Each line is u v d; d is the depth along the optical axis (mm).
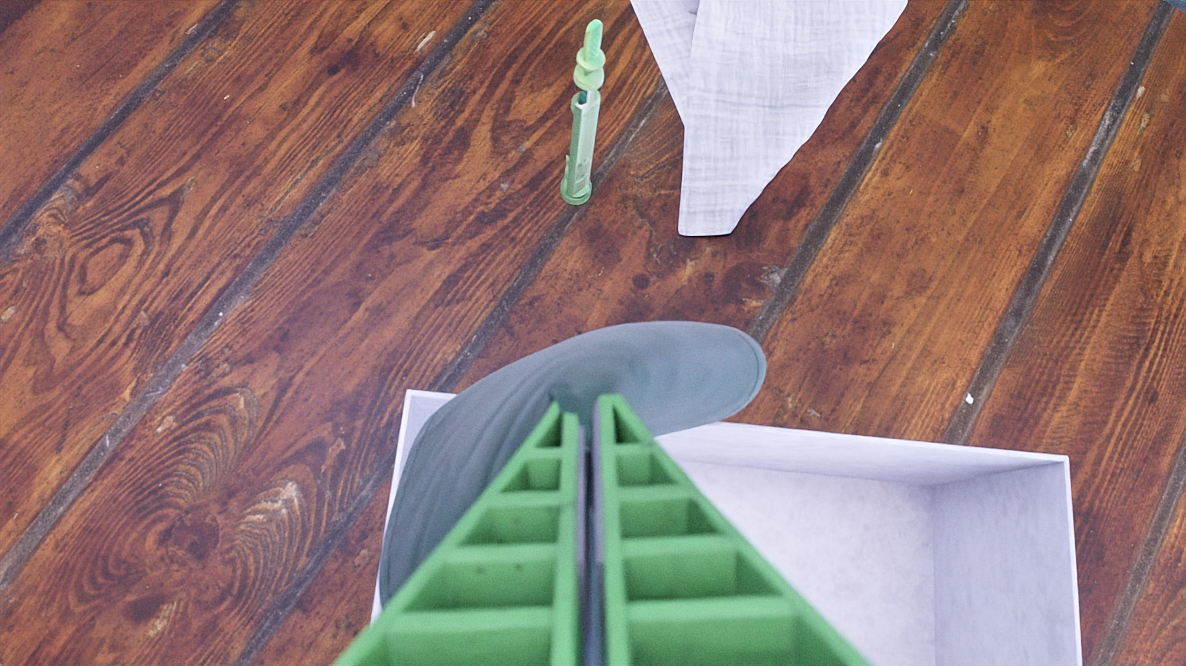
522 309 418
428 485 215
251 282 412
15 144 425
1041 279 443
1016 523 327
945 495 389
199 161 429
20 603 361
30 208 415
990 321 434
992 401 421
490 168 439
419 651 94
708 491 396
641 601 106
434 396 292
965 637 356
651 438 127
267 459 387
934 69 478
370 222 426
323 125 440
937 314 433
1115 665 386
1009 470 334
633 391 161
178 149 430
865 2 471
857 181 453
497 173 439
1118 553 402
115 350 397
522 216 433
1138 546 404
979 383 423
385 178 434
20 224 412
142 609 364
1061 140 470
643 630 92
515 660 95
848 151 458
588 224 434
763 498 397
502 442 167
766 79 465
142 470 382
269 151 434
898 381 420
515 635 92
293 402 396
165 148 430
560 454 125
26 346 395
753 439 315
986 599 343
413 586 98
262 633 365
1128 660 387
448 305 416
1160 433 422
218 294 409
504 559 102
